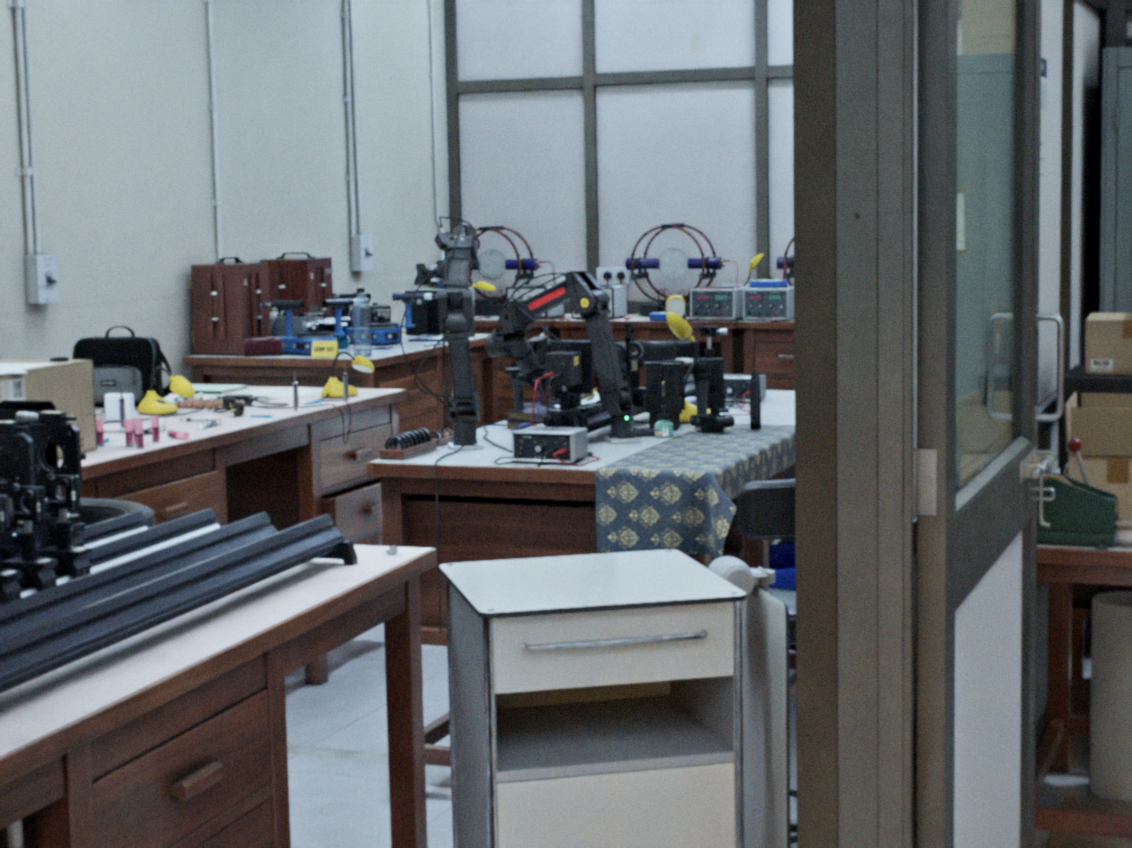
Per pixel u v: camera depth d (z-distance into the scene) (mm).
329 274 8819
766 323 9596
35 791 2462
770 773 3386
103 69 7673
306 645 3205
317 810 4906
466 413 5070
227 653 2879
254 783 3028
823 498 2897
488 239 10753
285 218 9066
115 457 5041
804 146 2844
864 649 2902
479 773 3281
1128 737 4803
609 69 10384
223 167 8538
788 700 3291
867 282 2834
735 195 10218
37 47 7273
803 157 2846
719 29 10143
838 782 2941
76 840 2544
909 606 2870
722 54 10153
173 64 8144
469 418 5052
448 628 3503
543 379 5369
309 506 6090
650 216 10400
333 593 3263
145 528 3591
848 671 2915
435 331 9143
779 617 3300
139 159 7924
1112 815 4297
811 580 2919
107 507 4290
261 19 8816
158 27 8031
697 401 5403
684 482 4555
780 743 3326
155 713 2743
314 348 8028
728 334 9699
